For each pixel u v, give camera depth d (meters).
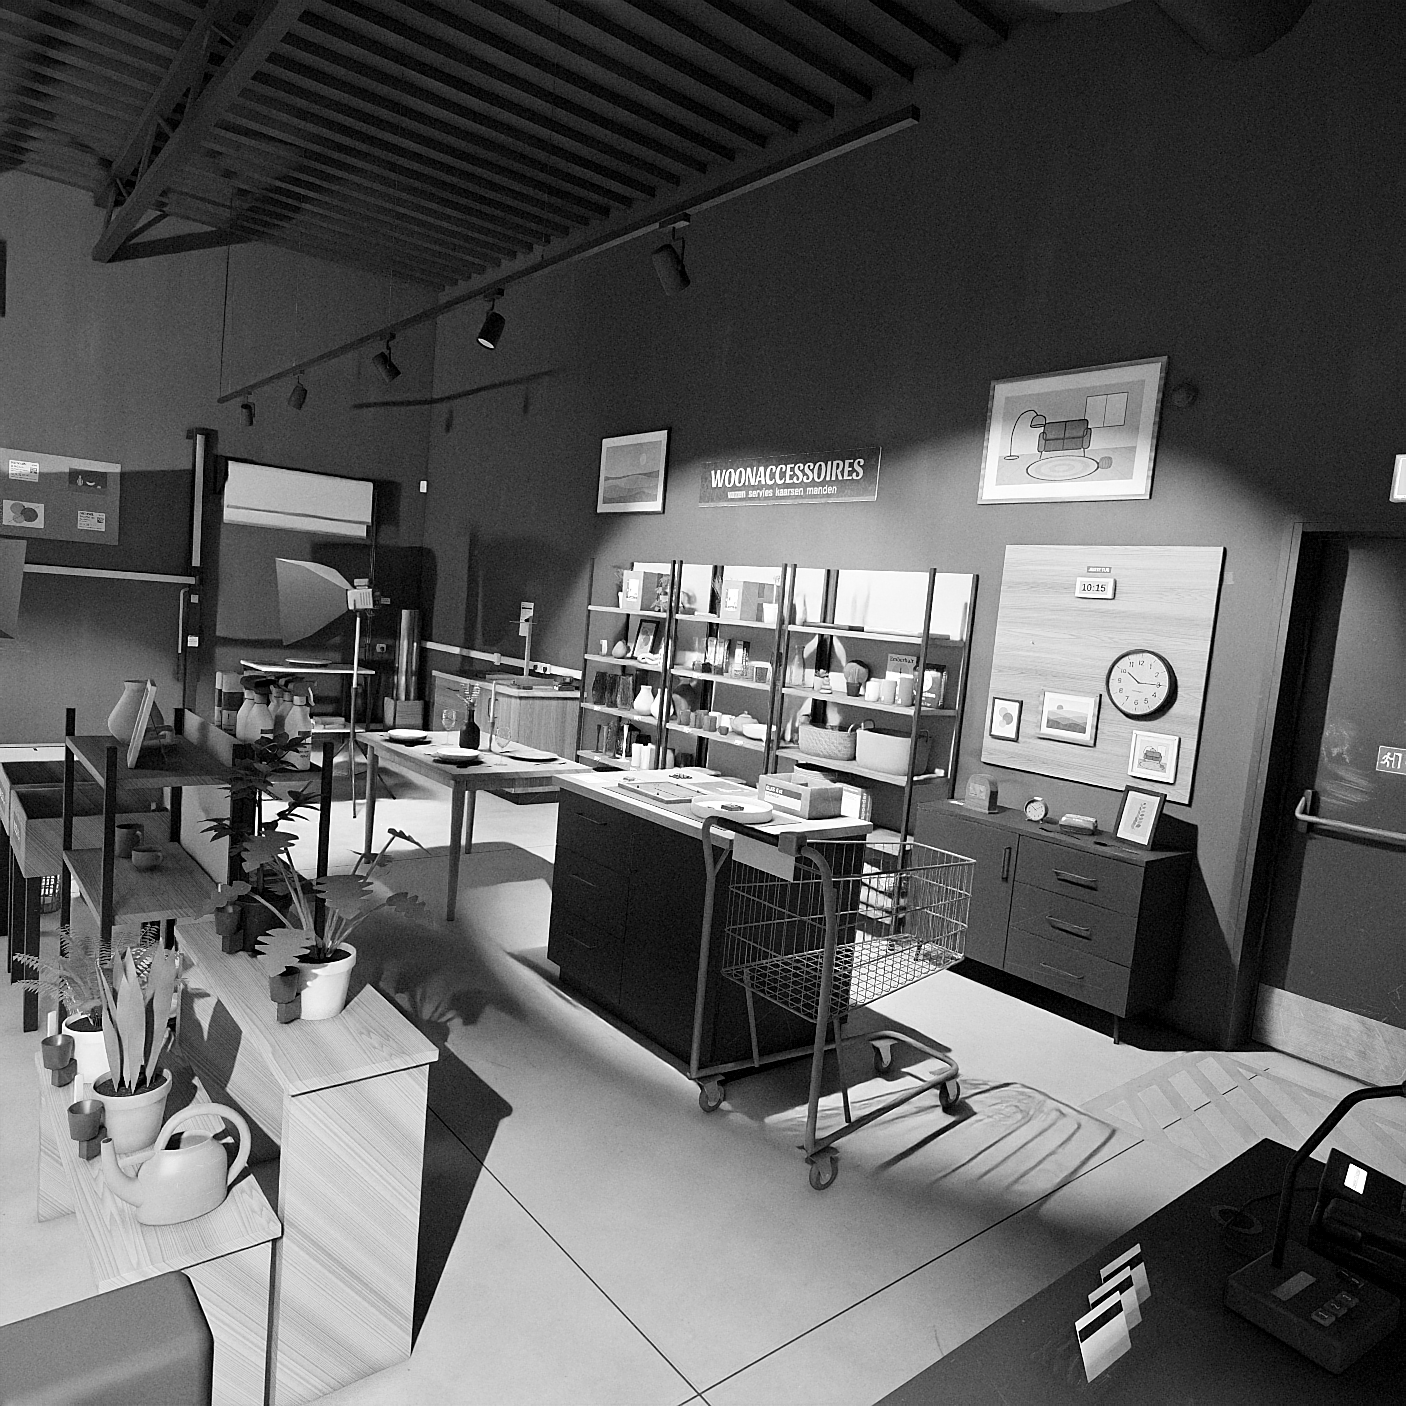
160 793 3.996
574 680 8.060
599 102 5.932
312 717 9.875
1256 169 4.047
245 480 8.955
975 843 4.565
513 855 6.197
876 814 5.574
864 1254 2.587
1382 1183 1.315
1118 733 4.464
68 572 8.099
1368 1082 3.895
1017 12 4.836
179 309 8.679
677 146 6.561
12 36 5.767
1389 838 3.846
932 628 5.282
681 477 6.984
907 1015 4.202
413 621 10.076
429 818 6.979
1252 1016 4.215
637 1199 2.739
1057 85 4.743
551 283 8.382
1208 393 4.189
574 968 4.045
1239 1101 3.668
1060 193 4.727
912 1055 3.814
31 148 7.355
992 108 5.023
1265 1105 3.653
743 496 6.457
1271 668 3.988
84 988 2.276
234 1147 2.100
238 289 8.953
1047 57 4.785
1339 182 3.814
